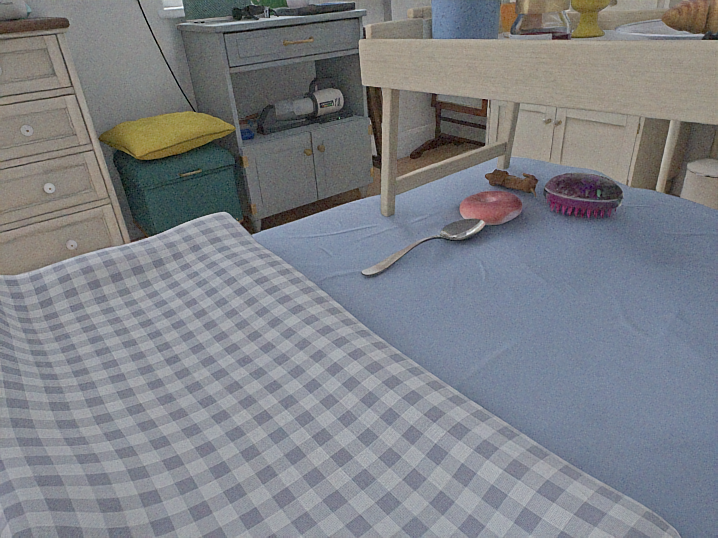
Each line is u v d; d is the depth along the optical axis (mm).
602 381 439
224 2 1848
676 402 414
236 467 347
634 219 693
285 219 2196
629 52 397
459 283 582
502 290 564
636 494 349
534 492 295
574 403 421
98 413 386
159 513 307
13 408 354
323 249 688
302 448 360
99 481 316
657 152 1926
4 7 1370
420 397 383
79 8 1735
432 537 291
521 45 467
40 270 564
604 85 421
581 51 426
